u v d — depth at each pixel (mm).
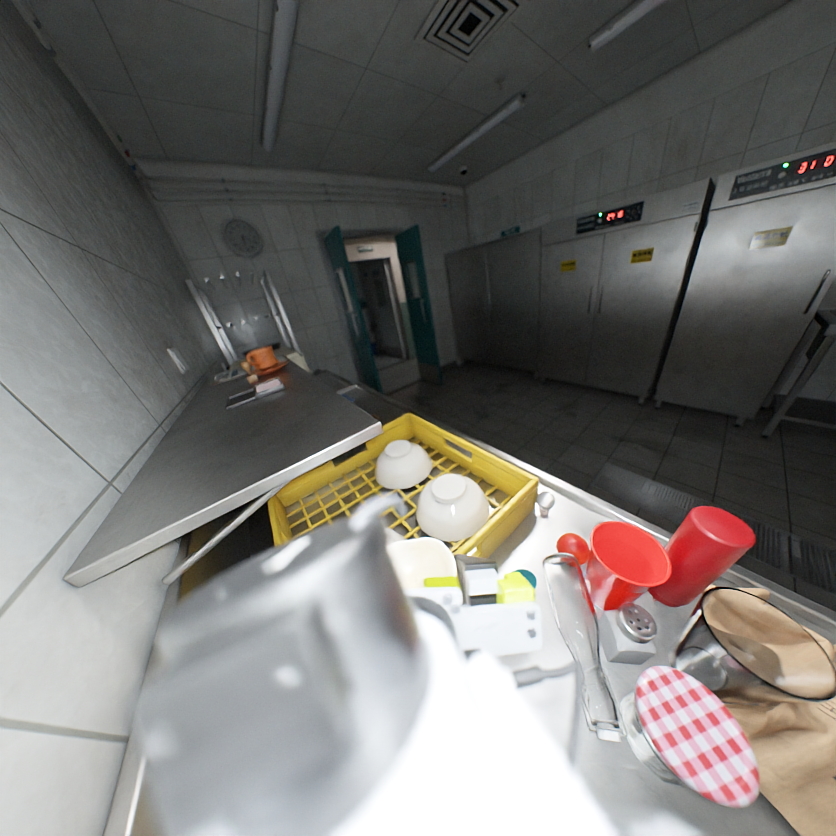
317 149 1868
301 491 675
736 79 1357
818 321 1331
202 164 1702
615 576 281
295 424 399
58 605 174
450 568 204
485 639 133
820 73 1153
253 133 1546
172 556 325
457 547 472
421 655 56
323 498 673
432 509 504
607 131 1924
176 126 1340
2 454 186
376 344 6397
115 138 1093
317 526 578
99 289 466
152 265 954
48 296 319
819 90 1176
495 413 2596
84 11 767
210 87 1161
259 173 1925
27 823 111
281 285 2309
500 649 132
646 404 2251
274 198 2009
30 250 321
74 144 670
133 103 1138
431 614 120
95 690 168
